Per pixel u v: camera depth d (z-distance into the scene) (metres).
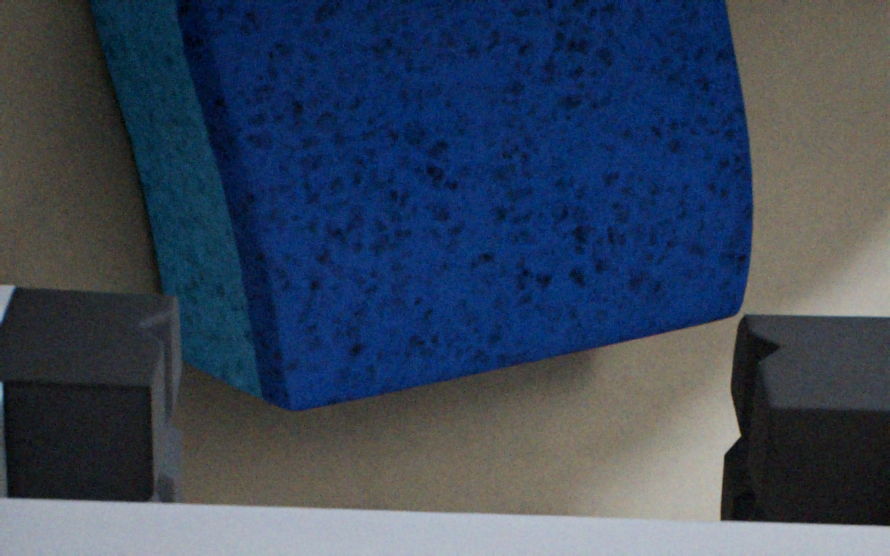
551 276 0.292
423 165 0.277
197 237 0.279
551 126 0.286
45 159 0.280
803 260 0.352
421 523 0.112
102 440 0.146
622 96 0.290
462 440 0.326
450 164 0.279
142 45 0.269
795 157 0.346
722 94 0.299
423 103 0.275
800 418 0.147
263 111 0.263
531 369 0.329
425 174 0.277
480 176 0.282
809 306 0.356
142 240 0.290
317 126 0.268
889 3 0.348
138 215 0.289
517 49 0.280
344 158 0.271
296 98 0.265
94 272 0.288
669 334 0.342
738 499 0.161
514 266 0.288
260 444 0.308
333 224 0.272
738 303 0.311
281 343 0.274
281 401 0.278
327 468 0.315
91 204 0.285
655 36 0.291
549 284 0.292
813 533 0.113
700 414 0.349
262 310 0.274
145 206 0.289
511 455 0.332
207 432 0.303
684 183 0.300
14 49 0.274
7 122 0.276
